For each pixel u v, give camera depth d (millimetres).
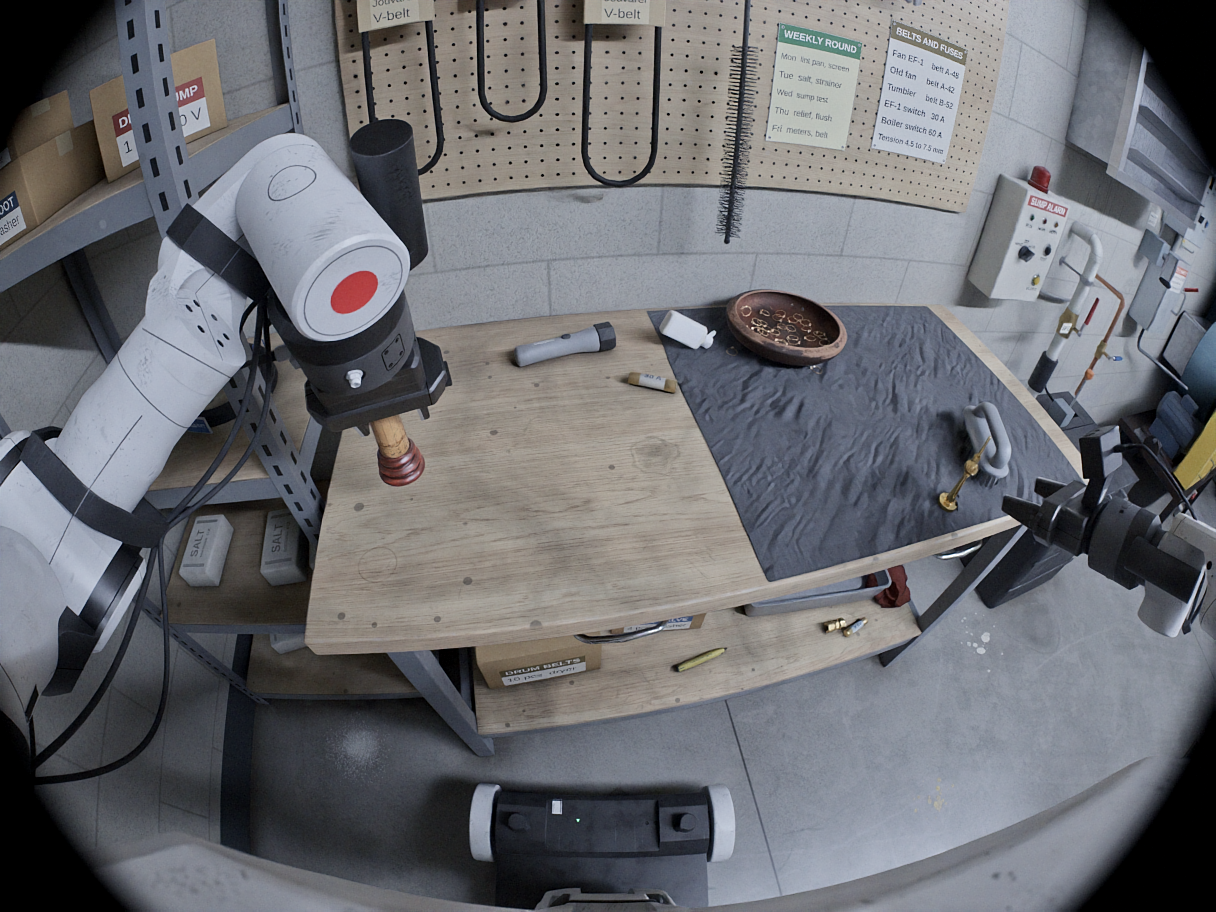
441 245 849
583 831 915
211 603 902
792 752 1194
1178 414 1271
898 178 856
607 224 880
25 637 114
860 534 634
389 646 536
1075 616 1382
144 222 645
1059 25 567
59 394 620
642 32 632
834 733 1222
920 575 1583
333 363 291
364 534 622
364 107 636
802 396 831
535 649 1010
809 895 81
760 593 592
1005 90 716
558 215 853
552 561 607
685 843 883
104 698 602
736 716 1280
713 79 699
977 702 1225
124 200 326
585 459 724
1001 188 876
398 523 637
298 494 649
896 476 707
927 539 625
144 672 762
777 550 618
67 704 489
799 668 1138
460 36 593
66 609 166
